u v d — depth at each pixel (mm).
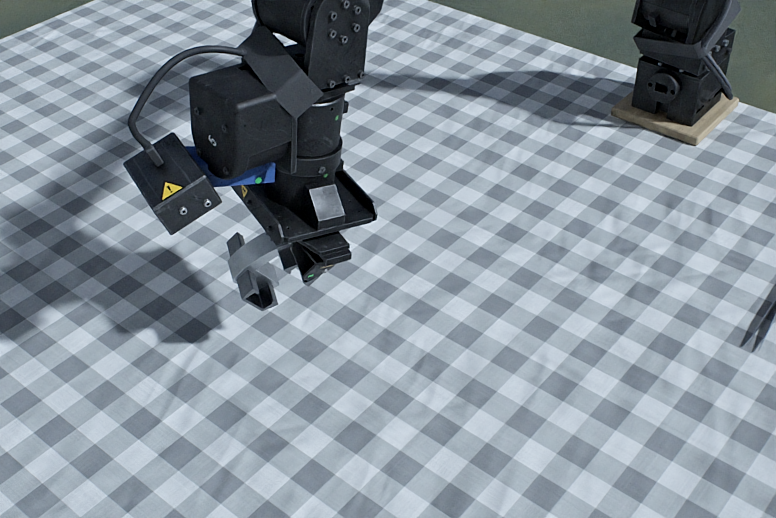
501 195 1066
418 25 1403
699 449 783
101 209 1064
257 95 651
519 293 938
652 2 1070
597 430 801
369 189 1081
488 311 918
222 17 1440
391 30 1392
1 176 1120
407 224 1029
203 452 793
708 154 1120
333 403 832
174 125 1200
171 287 957
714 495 747
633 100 1179
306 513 743
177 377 860
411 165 1117
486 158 1125
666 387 837
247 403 834
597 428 803
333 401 833
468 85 1261
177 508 750
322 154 725
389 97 1241
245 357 878
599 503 744
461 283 951
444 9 1443
